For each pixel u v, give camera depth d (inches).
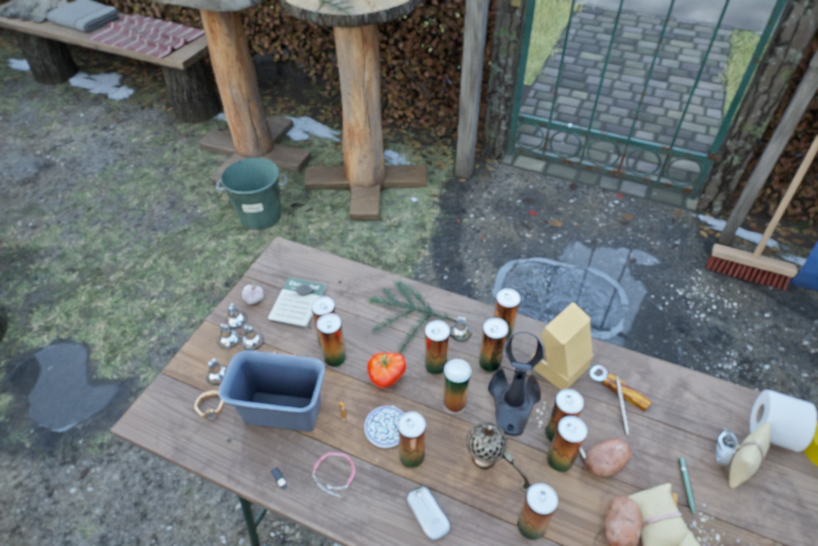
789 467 48.72
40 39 145.33
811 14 86.16
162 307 100.18
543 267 105.83
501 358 54.24
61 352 93.85
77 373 91.04
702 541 44.65
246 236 112.31
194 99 135.87
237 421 52.10
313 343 57.96
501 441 46.20
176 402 53.49
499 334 51.46
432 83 126.03
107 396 88.14
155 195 121.21
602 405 52.84
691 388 53.97
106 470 80.06
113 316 98.91
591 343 57.62
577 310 52.15
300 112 142.51
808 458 49.16
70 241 111.84
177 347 94.31
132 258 108.48
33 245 111.17
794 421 47.42
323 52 141.55
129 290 102.96
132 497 77.44
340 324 52.57
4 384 89.78
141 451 81.94
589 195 119.81
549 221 114.42
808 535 44.87
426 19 119.84
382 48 136.77
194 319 98.28
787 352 92.44
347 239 111.45
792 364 90.87
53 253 109.61
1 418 85.73
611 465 46.96
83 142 134.88
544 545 44.57
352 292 62.57
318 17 86.85
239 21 108.23
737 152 104.80
